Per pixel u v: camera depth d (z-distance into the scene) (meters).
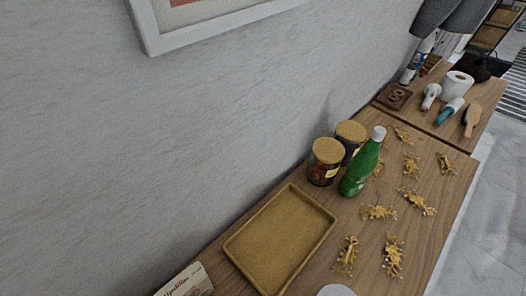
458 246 1.436
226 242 0.584
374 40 0.727
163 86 0.292
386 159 0.831
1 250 0.259
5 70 0.189
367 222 0.668
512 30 3.845
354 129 0.740
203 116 0.369
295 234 0.630
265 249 0.600
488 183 1.766
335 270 0.580
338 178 0.767
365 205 0.704
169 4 0.237
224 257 0.588
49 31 0.194
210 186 0.490
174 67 0.289
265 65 0.413
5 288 0.286
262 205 0.690
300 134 0.694
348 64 0.678
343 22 0.530
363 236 0.640
